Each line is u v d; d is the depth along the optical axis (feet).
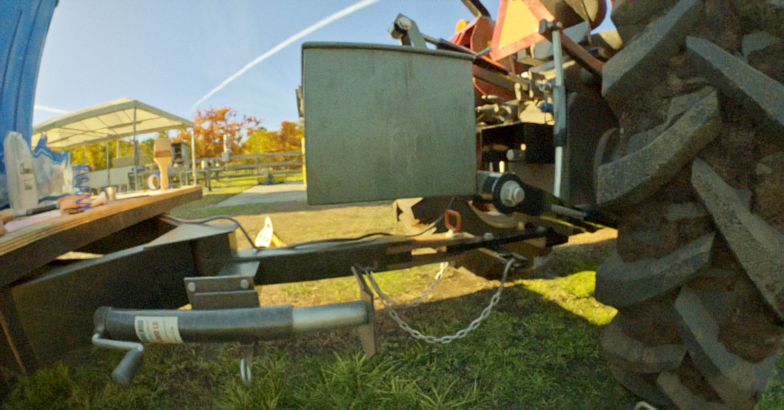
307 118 1.361
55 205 1.658
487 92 4.059
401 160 1.535
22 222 0.932
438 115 1.564
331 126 1.402
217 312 1.249
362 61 1.399
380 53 1.420
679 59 0.806
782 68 0.300
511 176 1.537
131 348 0.911
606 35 2.448
